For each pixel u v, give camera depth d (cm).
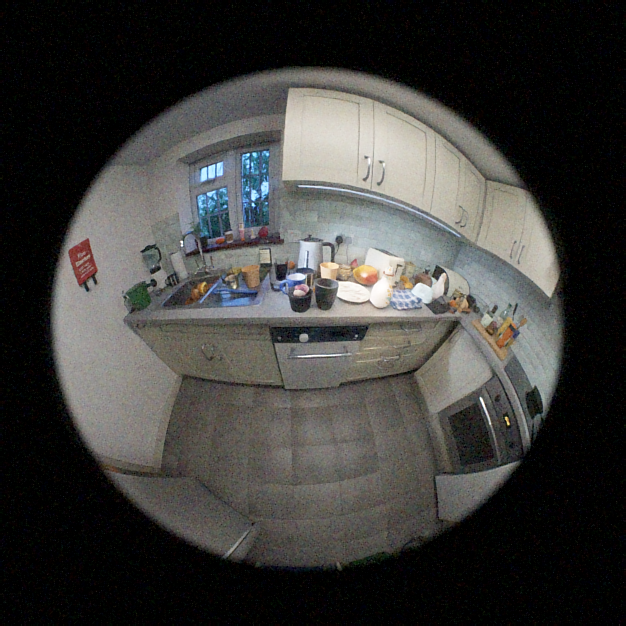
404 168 31.9
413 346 82.1
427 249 88.2
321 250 71.9
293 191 63.3
